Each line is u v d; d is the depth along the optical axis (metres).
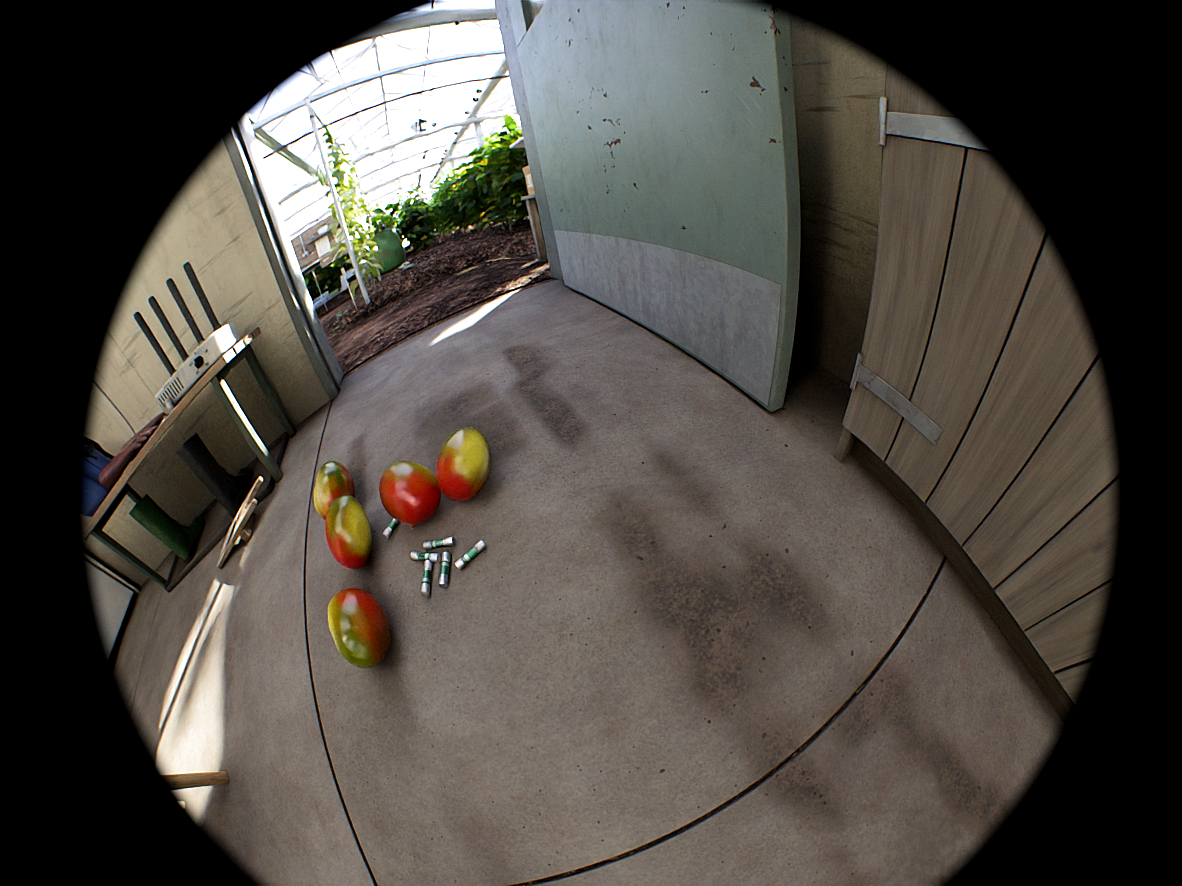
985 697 0.194
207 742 0.226
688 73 0.212
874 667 0.306
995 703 0.178
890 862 0.115
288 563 0.537
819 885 0.132
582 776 0.298
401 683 0.381
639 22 0.158
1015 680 0.178
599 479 0.566
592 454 0.602
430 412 0.771
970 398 0.216
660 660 0.381
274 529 0.615
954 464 0.273
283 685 0.357
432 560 0.496
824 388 0.657
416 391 0.858
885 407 0.363
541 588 0.460
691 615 0.411
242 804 0.171
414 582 0.485
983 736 0.160
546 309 1.076
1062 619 0.110
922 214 0.149
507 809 0.269
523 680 0.382
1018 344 0.124
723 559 0.451
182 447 0.433
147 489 0.496
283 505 0.668
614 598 0.440
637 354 0.796
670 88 0.259
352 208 1.363
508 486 0.582
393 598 0.469
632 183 0.539
